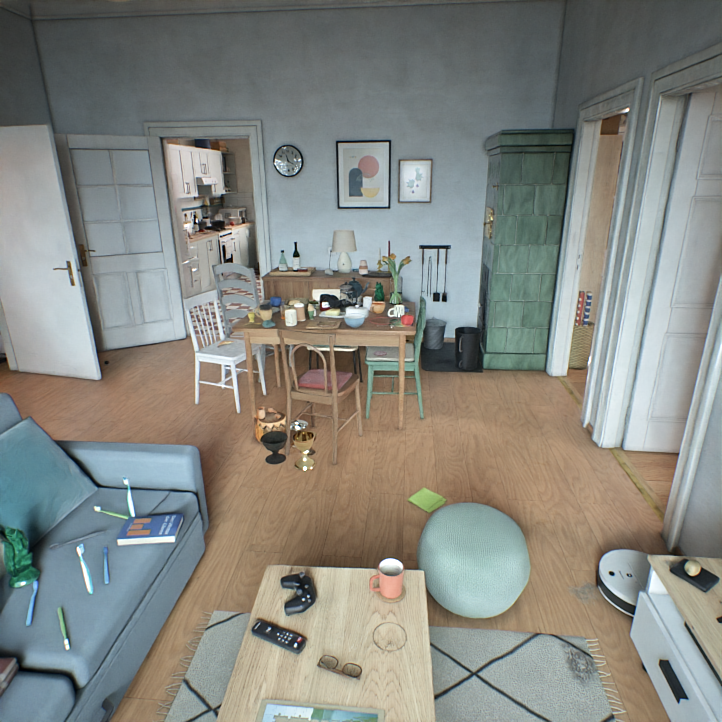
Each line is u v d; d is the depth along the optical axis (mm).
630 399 3392
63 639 1493
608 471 3097
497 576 1959
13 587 1683
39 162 3979
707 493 2181
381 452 3335
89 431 3648
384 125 4874
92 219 4950
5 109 4554
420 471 3116
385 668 1402
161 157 5072
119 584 1694
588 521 2652
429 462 3213
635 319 3062
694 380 3108
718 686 1456
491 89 4688
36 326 4549
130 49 4853
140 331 5457
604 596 2163
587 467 3142
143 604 1780
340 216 5202
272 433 3287
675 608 1719
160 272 5389
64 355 4575
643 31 2899
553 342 4510
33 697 1326
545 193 4202
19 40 4696
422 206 5095
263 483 3008
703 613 1512
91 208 4919
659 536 2537
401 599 1626
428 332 5245
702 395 2204
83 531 1951
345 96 4820
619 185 3151
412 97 4770
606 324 3342
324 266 5393
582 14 3972
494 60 4607
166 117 5031
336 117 4889
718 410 2118
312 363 4945
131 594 1688
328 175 5076
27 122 4817
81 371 4585
